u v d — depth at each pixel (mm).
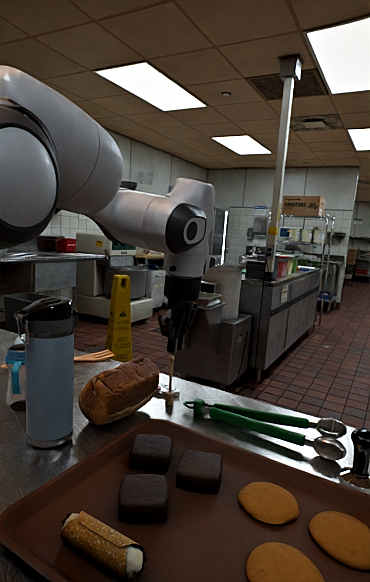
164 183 6826
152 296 5623
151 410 824
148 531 490
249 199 7856
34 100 337
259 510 528
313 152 6000
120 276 2848
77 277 5093
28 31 2742
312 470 651
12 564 438
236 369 3036
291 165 7214
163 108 4280
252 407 872
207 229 712
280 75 2885
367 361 4210
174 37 2671
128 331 2928
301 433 772
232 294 2969
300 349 4499
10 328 3349
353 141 5141
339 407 3003
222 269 2898
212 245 6941
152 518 502
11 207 258
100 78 3515
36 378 631
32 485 566
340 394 3258
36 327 616
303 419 771
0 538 444
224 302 2858
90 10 2415
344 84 3278
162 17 2429
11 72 334
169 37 2675
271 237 3099
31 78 347
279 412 857
